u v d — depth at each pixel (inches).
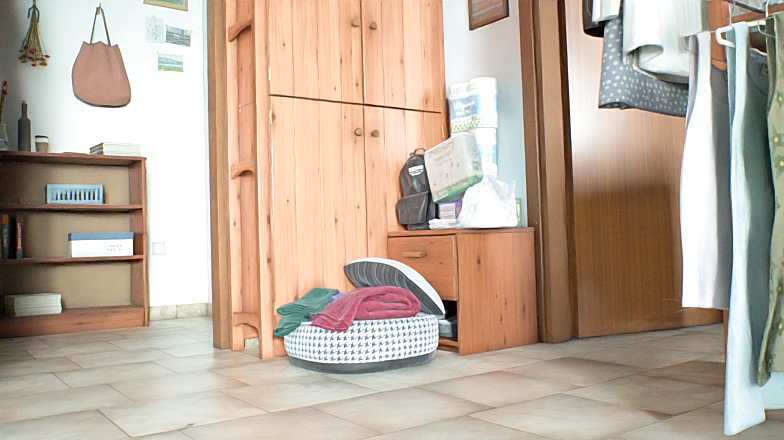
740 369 46.34
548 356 90.45
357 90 104.76
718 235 50.76
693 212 49.58
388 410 64.39
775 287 45.86
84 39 143.90
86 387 78.46
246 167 99.07
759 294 48.94
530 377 77.29
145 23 151.63
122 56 148.42
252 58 96.80
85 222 141.46
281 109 97.05
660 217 110.24
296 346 85.75
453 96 109.37
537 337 102.20
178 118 155.14
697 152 50.53
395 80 108.89
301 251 97.83
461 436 55.12
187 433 58.22
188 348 107.13
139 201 140.42
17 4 136.50
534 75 102.65
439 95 114.30
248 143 102.26
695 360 83.49
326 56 101.82
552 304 100.78
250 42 101.68
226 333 105.09
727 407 46.29
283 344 96.85
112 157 135.35
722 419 56.86
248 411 65.46
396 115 108.88
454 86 109.21
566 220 104.20
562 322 101.88
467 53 115.36
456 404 65.84
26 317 125.17
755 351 48.90
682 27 67.14
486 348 95.29
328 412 64.32
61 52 141.10
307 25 100.16
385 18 108.29
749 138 49.47
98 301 142.20
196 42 158.43
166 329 132.54
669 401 63.76
